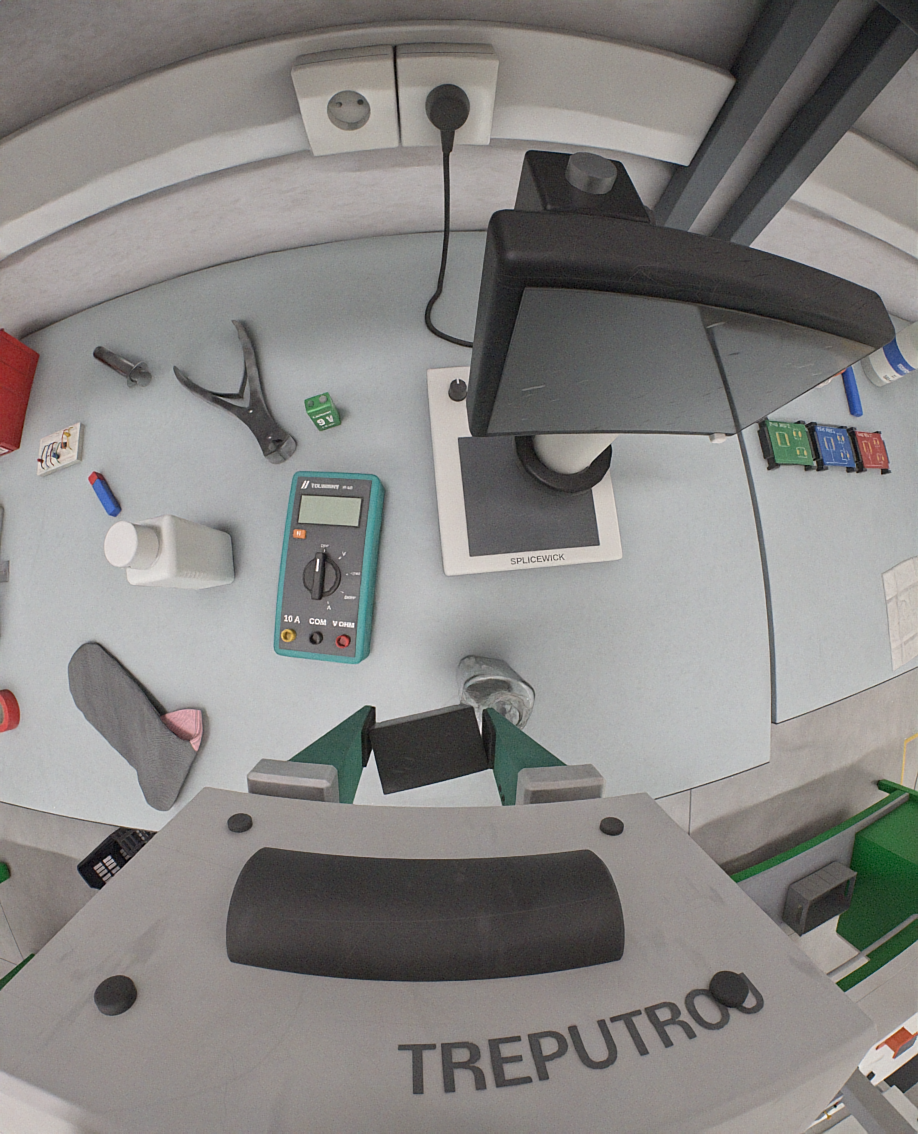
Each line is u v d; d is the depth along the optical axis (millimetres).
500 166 333
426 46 172
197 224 337
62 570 360
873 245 350
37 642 350
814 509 419
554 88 217
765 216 321
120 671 348
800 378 115
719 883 58
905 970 456
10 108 123
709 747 386
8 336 317
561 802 96
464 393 366
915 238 283
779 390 126
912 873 787
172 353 390
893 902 824
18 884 1037
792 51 133
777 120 223
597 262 74
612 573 395
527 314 90
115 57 130
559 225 73
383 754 156
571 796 103
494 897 51
